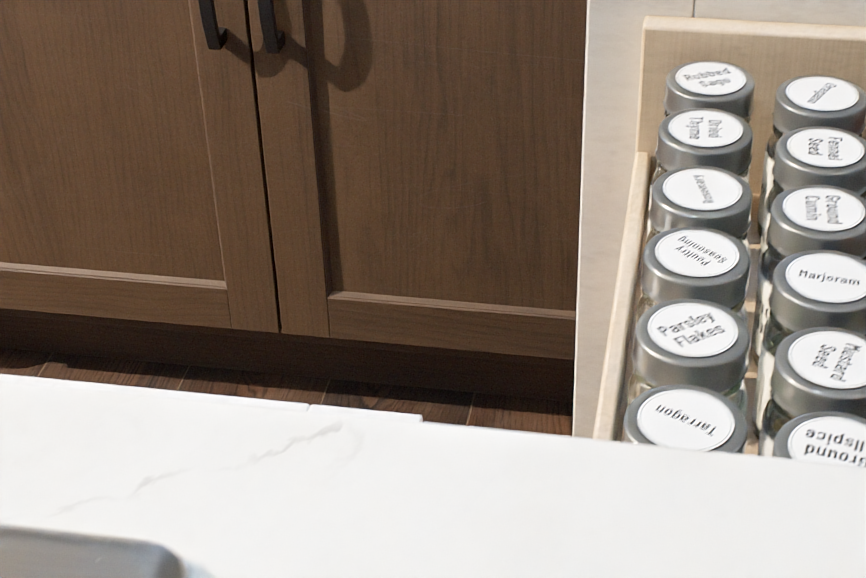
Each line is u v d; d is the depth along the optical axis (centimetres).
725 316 61.3
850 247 66.3
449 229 163.2
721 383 59.6
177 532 38.8
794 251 66.9
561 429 181.0
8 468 40.9
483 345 170.3
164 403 43.0
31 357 195.3
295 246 167.1
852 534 38.1
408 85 154.0
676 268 64.2
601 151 87.0
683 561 37.5
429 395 186.9
